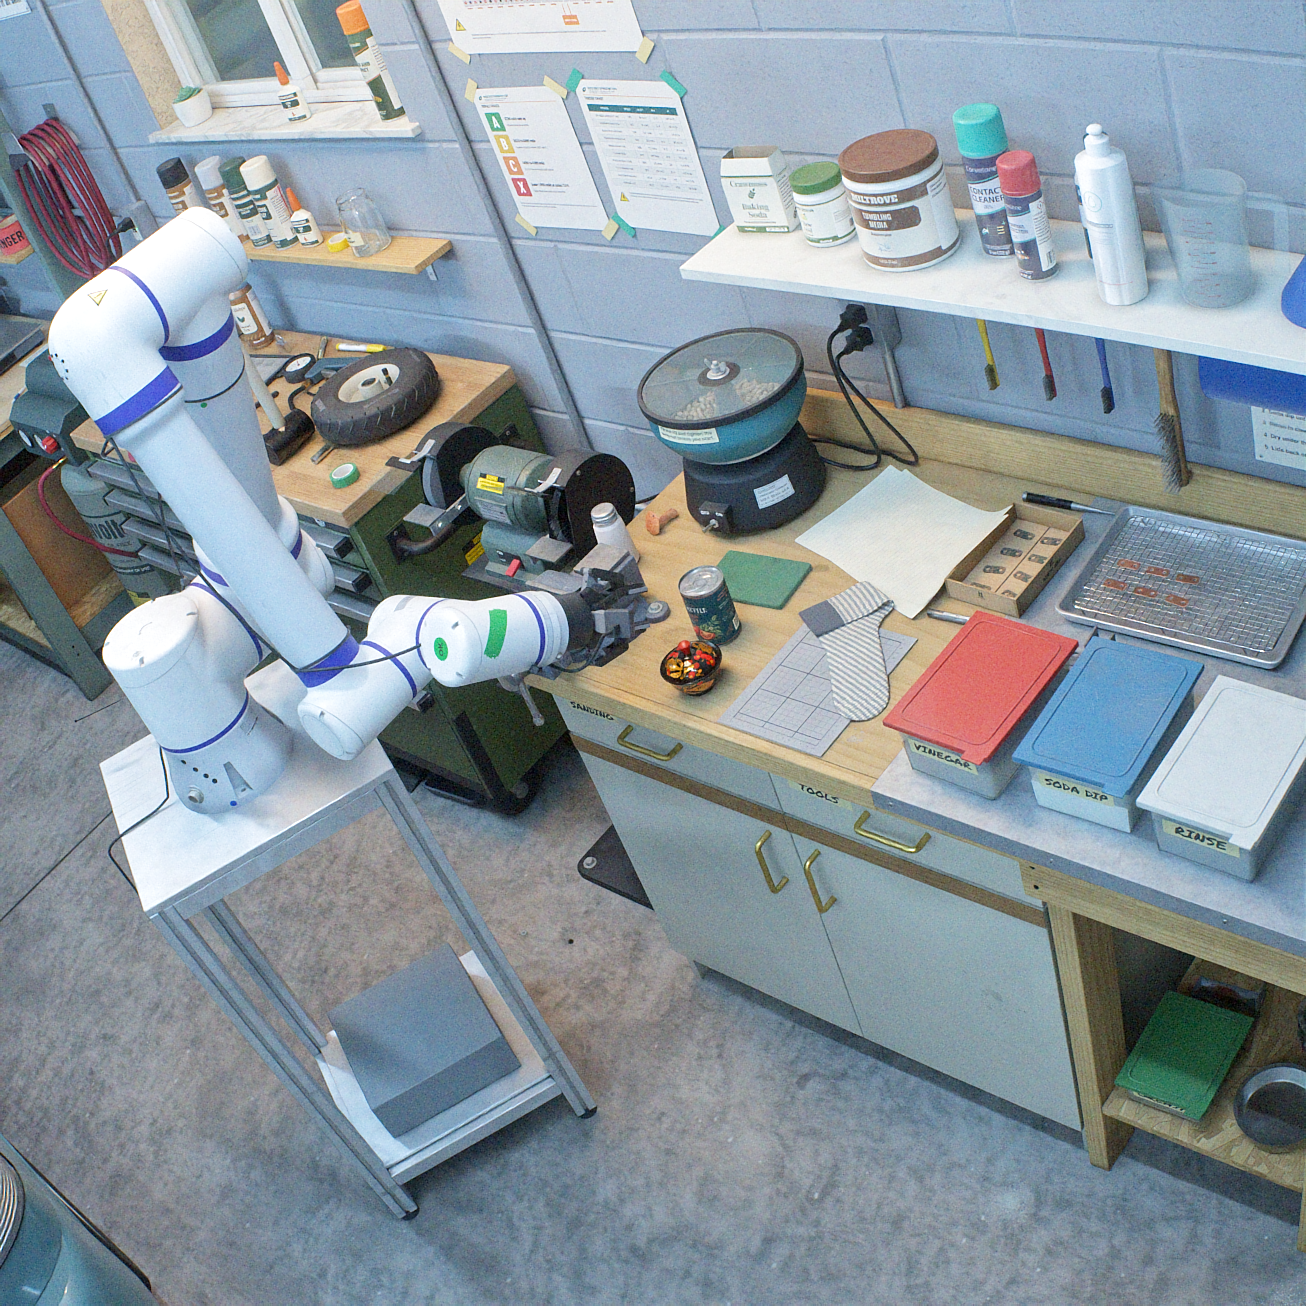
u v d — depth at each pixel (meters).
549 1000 3.095
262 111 3.160
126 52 3.210
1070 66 1.828
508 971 2.574
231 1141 3.051
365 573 2.974
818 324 2.467
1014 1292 2.332
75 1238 2.237
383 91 2.761
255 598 1.919
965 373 2.332
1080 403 2.219
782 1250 2.526
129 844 2.329
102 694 4.417
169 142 3.347
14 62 3.553
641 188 2.502
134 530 3.600
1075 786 1.814
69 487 3.856
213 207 3.246
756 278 2.127
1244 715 1.765
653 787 2.529
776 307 2.503
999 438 2.347
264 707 2.378
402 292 3.171
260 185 3.087
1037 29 1.819
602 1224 2.670
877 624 2.224
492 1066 2.766
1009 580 2.211
